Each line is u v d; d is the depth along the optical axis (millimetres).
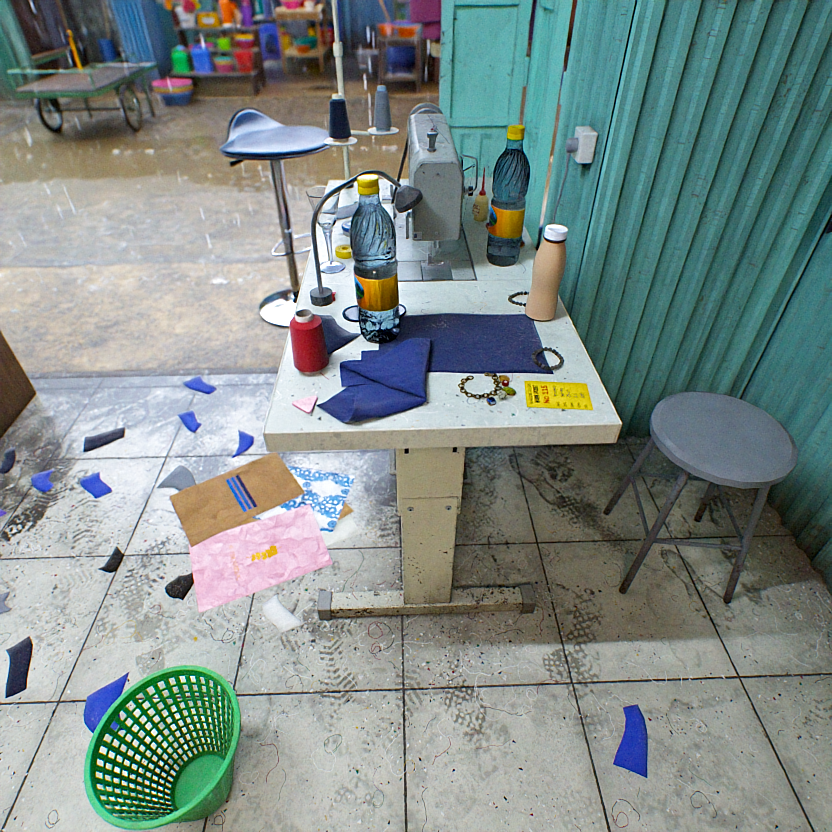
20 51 5633
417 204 1122
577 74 1549
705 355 1709
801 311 1545
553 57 1600
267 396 2115
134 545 1586
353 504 1699
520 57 1851
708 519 1647
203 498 1720
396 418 853
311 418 854
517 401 884
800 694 1259
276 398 893
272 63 8468
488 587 1419
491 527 1629
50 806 1101
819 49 1176
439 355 984
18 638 1372
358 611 1382
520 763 1155
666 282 1534
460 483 1095
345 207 1550
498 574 1506
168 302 2689
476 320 1076
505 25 1812
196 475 1797
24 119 5740
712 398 1331
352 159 4613
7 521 1655
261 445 1905
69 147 4947
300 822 1079
